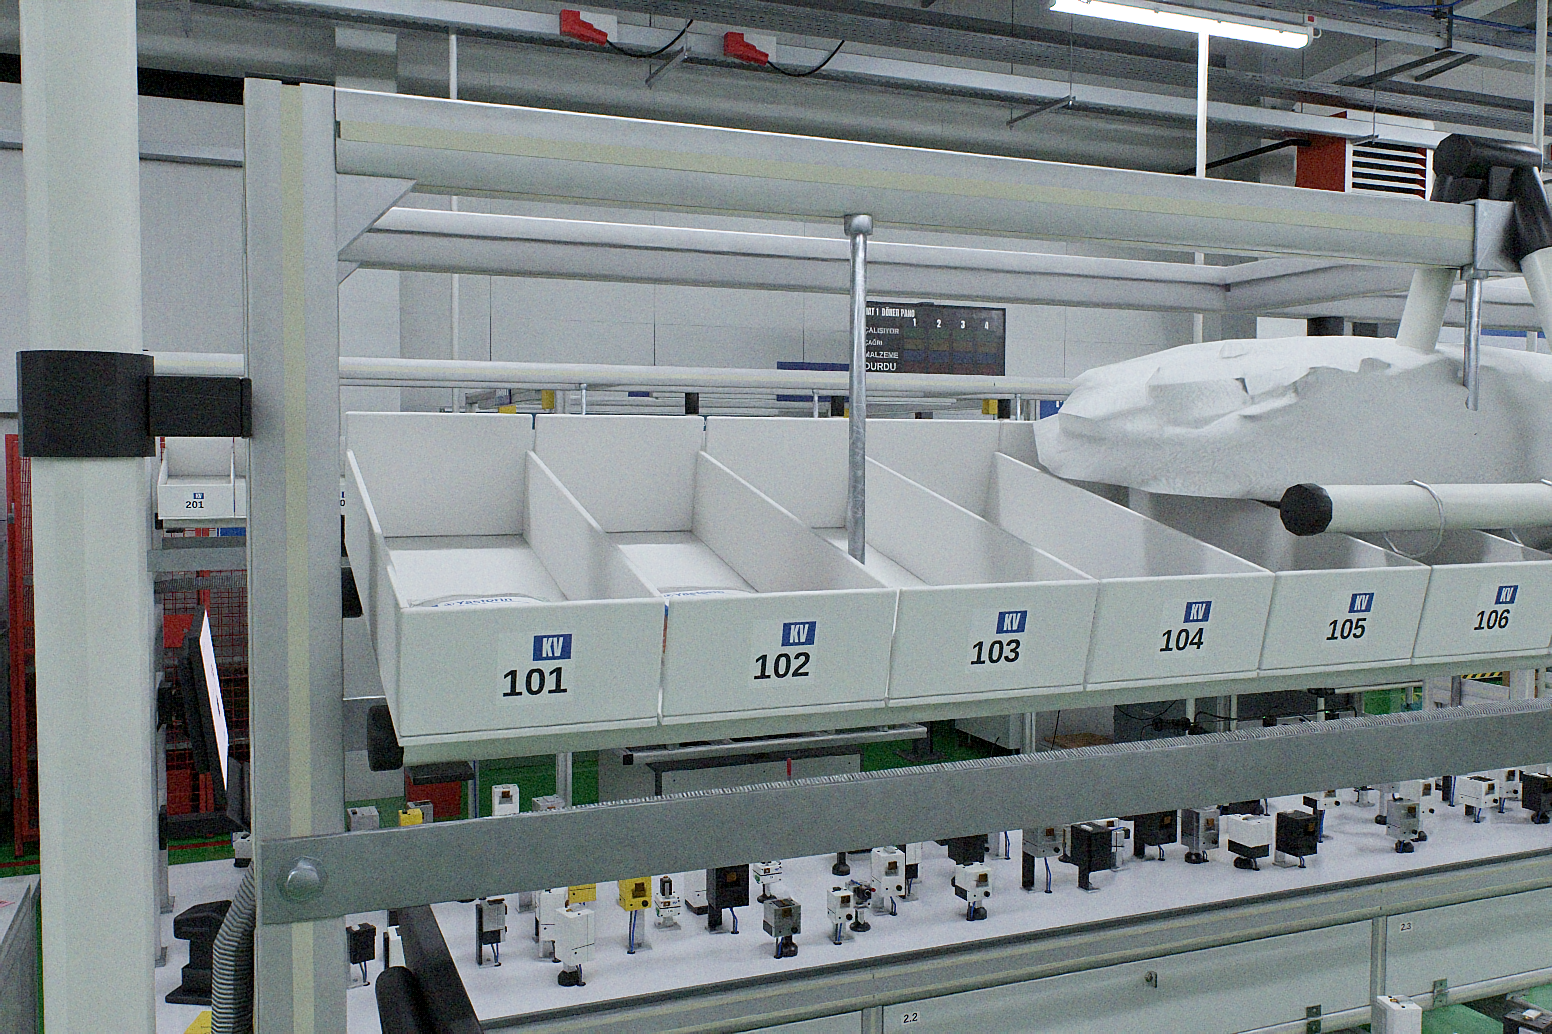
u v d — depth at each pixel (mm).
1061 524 899
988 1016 2540
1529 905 3110
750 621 603
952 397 3325
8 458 5769
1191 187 812
